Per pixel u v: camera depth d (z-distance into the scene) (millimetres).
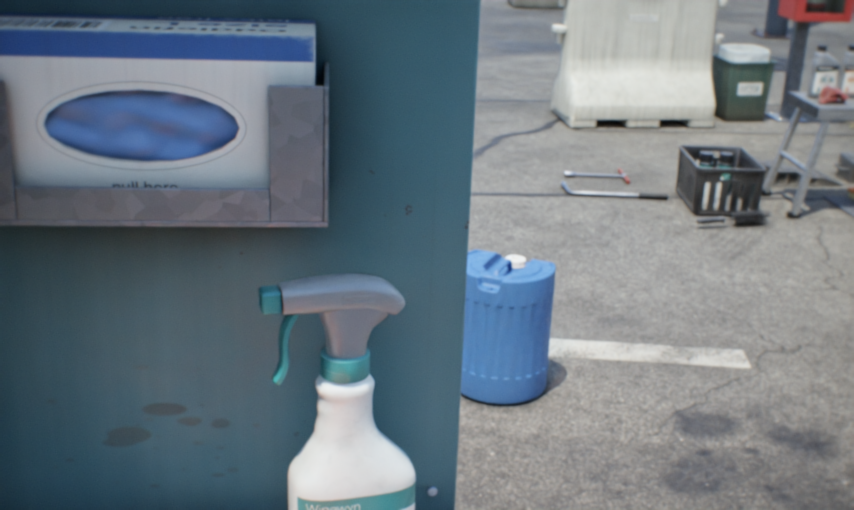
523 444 2922
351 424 766
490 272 3130
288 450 887
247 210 726
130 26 707
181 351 849
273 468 892
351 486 773
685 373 3360
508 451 2886
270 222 730
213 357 853
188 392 862
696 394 3231
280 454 888
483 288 3014
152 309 835
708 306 3871
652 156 5789
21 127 705
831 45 9556
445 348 867
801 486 2774
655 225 4704
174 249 820
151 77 700
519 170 5444
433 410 885
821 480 2804
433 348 866
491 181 5245
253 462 889
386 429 888
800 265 4299
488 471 2789
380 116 797
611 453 2894
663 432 3010
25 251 811
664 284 4056
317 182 723
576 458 2864
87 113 710
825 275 4204
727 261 4313
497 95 7103
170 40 693
